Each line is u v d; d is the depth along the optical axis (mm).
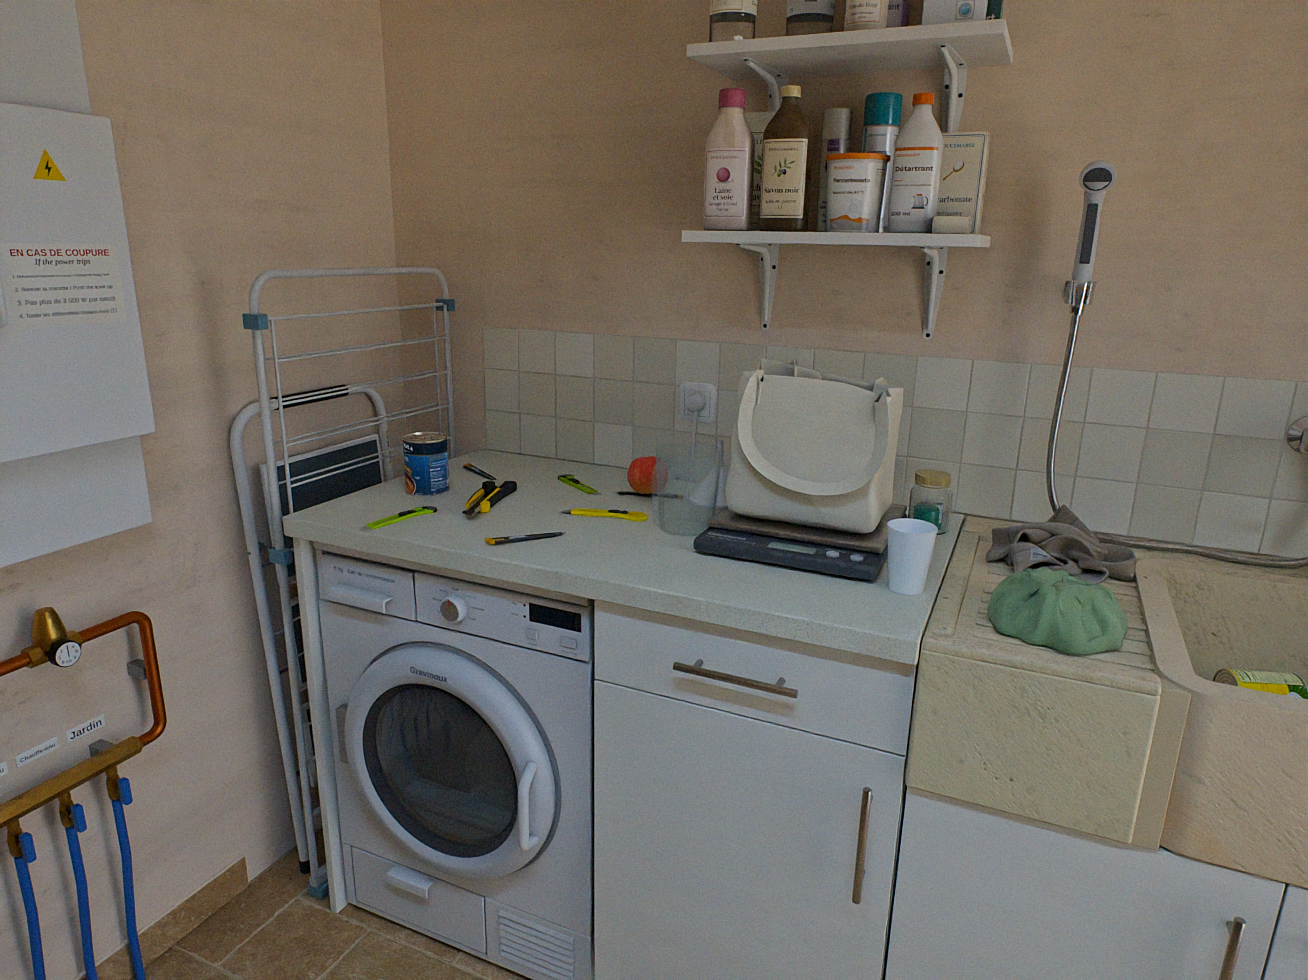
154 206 1519
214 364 1670
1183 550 1473
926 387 1639
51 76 1283
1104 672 1054
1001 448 1609
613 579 1314
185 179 1565
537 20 1790
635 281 1841
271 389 1802
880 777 1223
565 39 1774
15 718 1417
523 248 1935
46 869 1498
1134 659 1119
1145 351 1477
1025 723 1104
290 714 1971
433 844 1635
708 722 1322
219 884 1833
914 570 1259
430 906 1734
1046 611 1136
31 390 1268
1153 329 1464
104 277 1343
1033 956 1192
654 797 1402
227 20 1600
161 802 1691
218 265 1650
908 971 1281
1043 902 1166
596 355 1918
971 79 1487
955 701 1135
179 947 1746
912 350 1637
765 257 1681
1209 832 1047
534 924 1619
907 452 1685
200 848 1791
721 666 1288
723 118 1490
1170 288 1440
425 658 1523
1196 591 1404
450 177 1969
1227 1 1318
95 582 1511
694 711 1328
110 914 1622
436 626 1545
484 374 2057
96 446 1418
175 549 1646
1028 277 1525
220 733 1799
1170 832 1072
